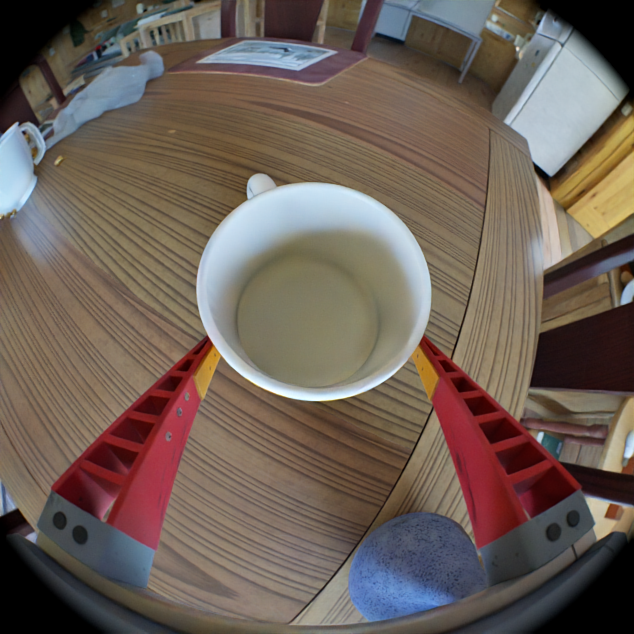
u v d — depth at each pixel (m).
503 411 0.058
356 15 1.867
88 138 0.221
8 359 0.132
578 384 0.231
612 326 0.203
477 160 0.251
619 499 0.074
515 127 1.243
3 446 0.101
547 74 0.663
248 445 0.150
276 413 0.158
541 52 0.578
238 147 0.216
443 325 0.184
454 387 0.070
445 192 0.223
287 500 0.142
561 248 1.259
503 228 0.221
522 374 0.179
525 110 1.056
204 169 0.206
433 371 0.080
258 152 0.215
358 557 0.105
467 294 0.193
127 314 0.164
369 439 0.158
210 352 0.089
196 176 0.203
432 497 0.148
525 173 0.265
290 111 0.240
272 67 0.272
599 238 0.541
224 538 0.128
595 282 0.547
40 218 0.179
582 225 1.398
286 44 0.316
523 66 0.889
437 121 0.267
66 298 0.160
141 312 0.166
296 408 0.160
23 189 0.169
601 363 0.203
